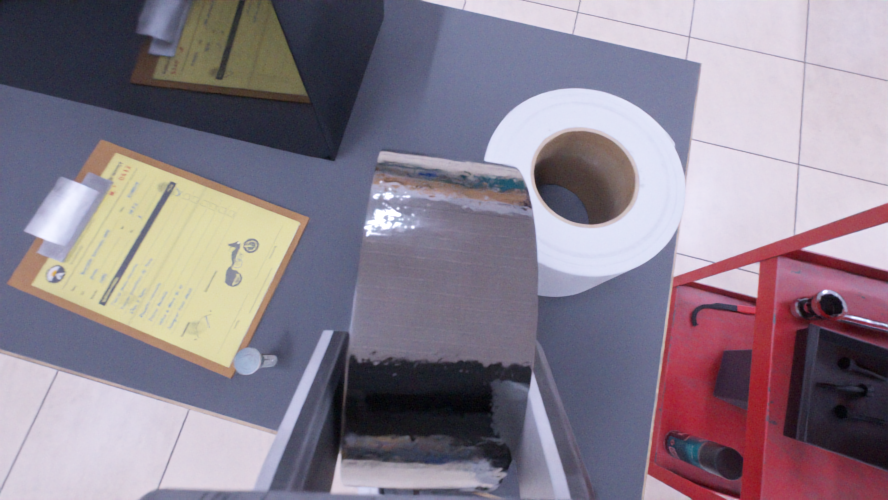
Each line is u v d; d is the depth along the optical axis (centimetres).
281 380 37.9
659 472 95.4
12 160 43.1
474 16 47.8
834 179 136.3
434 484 12.7
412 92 45.3
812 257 78.8
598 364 38.3
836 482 71.1
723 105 142.9
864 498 70.5
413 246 11.1
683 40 149.4
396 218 11.4
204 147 43.6
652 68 46.2
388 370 10.6
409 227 11.3
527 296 11.1
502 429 11.2
